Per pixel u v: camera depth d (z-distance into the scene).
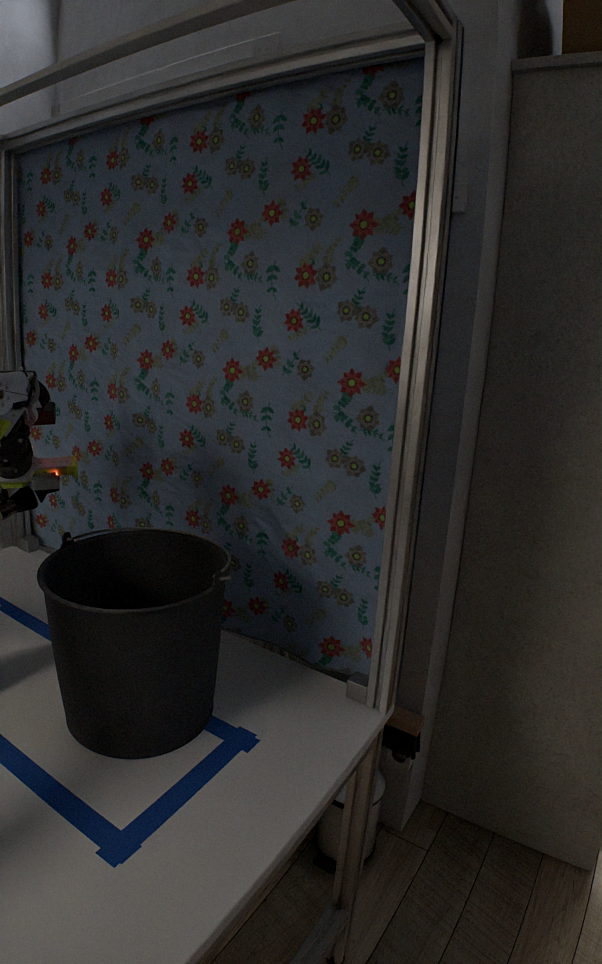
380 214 0.846
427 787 1.592
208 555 0.954
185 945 0.534
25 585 1.315
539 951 1.125
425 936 1.184
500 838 1.467
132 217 1.132
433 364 0.819
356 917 1.235
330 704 0.955
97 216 1.195
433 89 0.719
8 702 0.901
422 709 1.392
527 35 1.221
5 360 1.397
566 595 1.285
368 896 1.293
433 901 1.278
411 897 1.290
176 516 1.212
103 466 1.333
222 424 1.085
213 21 0.750
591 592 1.251
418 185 0.754
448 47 0.693
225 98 0.962
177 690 0.793
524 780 1.415
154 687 0.770
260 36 1.320
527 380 1.258
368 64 0.789
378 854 1.419
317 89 0.864
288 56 0.827
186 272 1.078
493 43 1.030
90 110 1.083
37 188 1.300
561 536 1.272
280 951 1.144
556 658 1.321
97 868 0.618
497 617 1.392
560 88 1.101
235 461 1.083
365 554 0.976
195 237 1.054
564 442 1.235
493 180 1.127
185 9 1.431
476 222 1.122
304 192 0.911
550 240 1.177
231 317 1.030
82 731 0.807
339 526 0.984
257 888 0.627
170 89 0.972
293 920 1.224
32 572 1.386
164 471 1.204
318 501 0.997
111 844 0.654
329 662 1.052
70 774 0.762
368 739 0.877
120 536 0.979
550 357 1.222
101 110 1.077
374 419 0.919
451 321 1.188
